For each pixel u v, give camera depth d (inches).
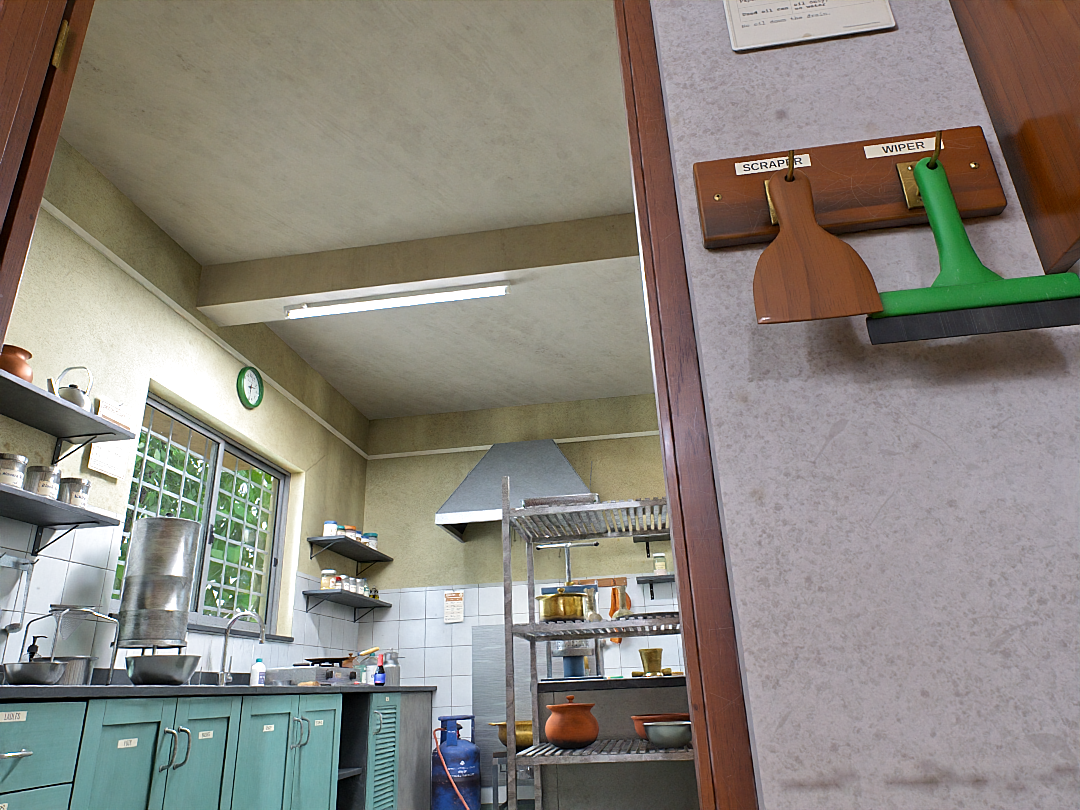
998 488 24.51
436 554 218.21
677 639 199.20
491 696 200.83
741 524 25.34
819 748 22.49
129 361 126.31
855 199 28.45
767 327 27.91
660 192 32.80
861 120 30.74
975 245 27.87
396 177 127.81
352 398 220.79
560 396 226.11
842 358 27.01
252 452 171.48
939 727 22.22
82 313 116.38
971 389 25.87
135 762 86.37
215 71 104.85
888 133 30.30
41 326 107.95
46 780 73.38
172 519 115.34
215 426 155.73
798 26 32.78
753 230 28.63
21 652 94.49
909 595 23.70
